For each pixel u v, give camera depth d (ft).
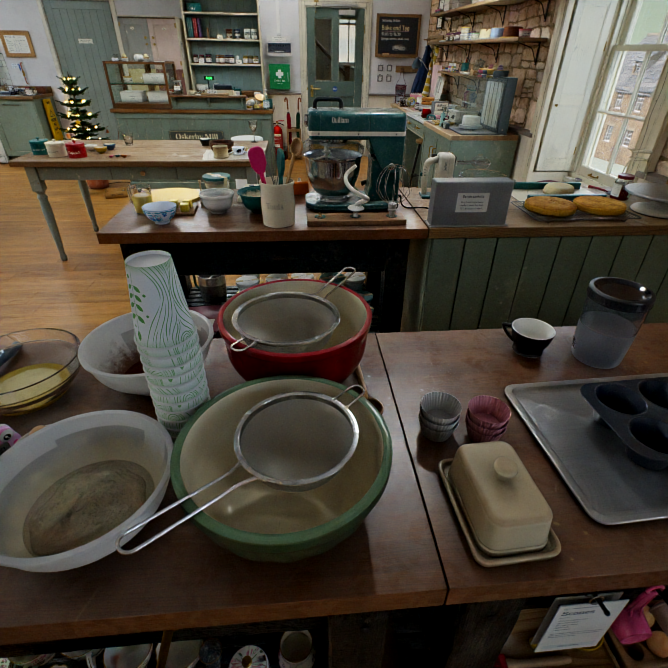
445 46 19.297
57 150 10.591
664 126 7.767
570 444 2.403
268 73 21.983
